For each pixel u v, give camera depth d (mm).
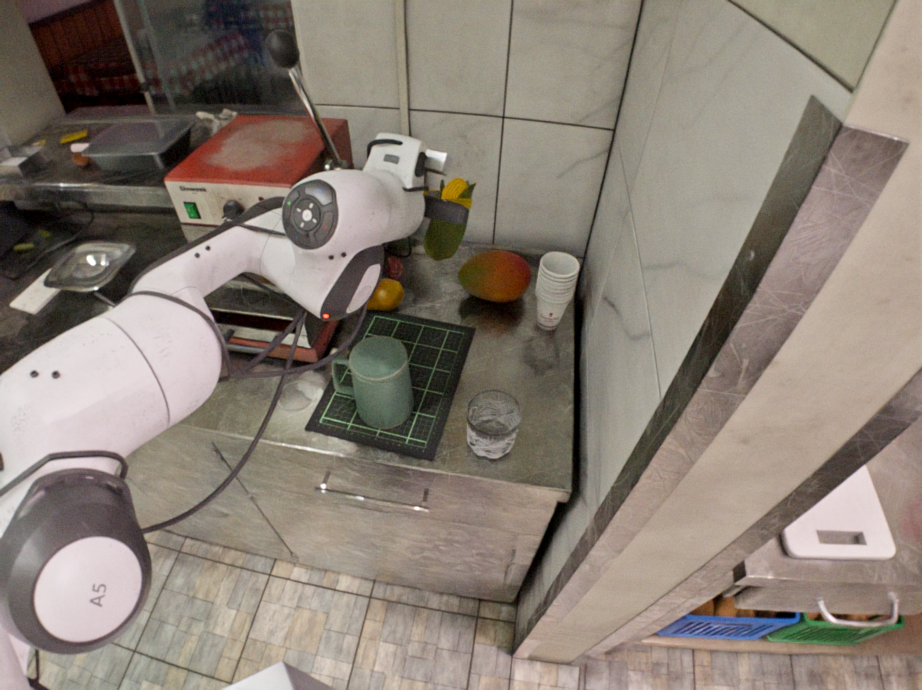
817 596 688
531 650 1195
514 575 1110
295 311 794
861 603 699
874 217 232
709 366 338
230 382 841
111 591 267
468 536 966
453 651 1329
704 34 407
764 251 275
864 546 632
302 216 472
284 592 1424
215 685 1230
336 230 468
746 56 316
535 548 961
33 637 234
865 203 226
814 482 427
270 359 880
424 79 846
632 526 548
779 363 325
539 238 1062
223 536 1303
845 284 267
